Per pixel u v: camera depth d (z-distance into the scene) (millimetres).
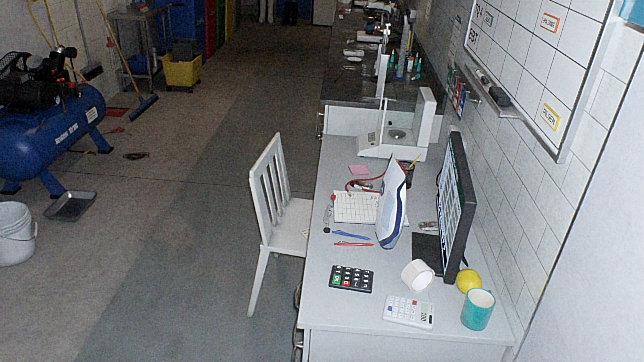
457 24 2259
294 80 5392
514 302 1328
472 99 1812
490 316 1302
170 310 2255
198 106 4513
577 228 1027
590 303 951
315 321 1304
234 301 2338
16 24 3107
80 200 2999
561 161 1104
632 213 843
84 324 2141
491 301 1311
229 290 2402
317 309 1344
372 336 1332
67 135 3035
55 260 2498
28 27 3232
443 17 2603
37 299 2249
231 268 2548
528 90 1321
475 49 1879
